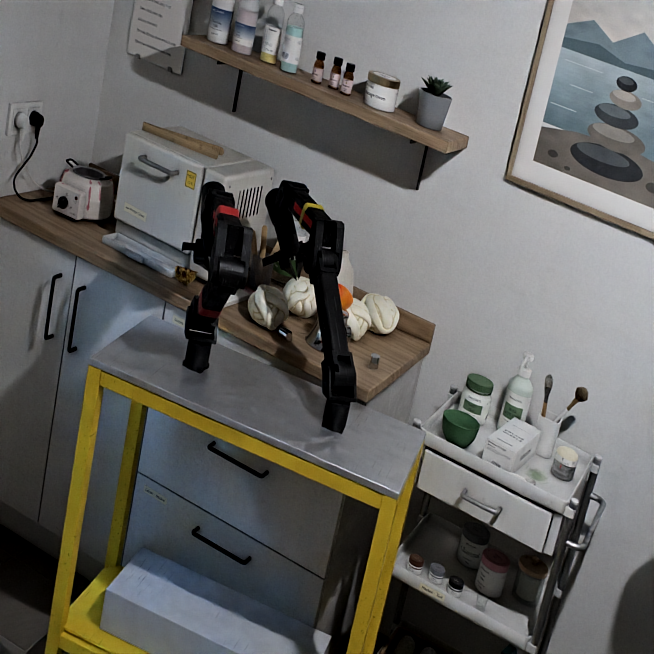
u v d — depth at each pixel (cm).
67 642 289.6
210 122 358.4
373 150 335.7
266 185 337.8
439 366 337.4
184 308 311.4
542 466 303.1
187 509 323.5
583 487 313.5
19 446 347.5
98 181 342.1
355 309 316.5
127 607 290.1
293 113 345.3
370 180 337.7
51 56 345.1
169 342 292.1
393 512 256.2
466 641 347.8
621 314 311.4
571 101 307.2
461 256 328.9
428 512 346.5
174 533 326.8
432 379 339.0
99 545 339.8
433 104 310.5
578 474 305.3
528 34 310.4
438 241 331.3
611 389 315.8
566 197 311.2
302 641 295.4
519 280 322.5
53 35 343.1
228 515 317.6
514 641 292.0
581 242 313.1
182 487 323.0
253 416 267.9
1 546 355.2
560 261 316.5
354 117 336.7
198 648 286.5
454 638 349.4
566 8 303.9
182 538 325.9
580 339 317.5
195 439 318.4
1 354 344.9
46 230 328.0
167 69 361.4
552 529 283.7
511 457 289.2
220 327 307.2
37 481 346.6
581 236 312.8
